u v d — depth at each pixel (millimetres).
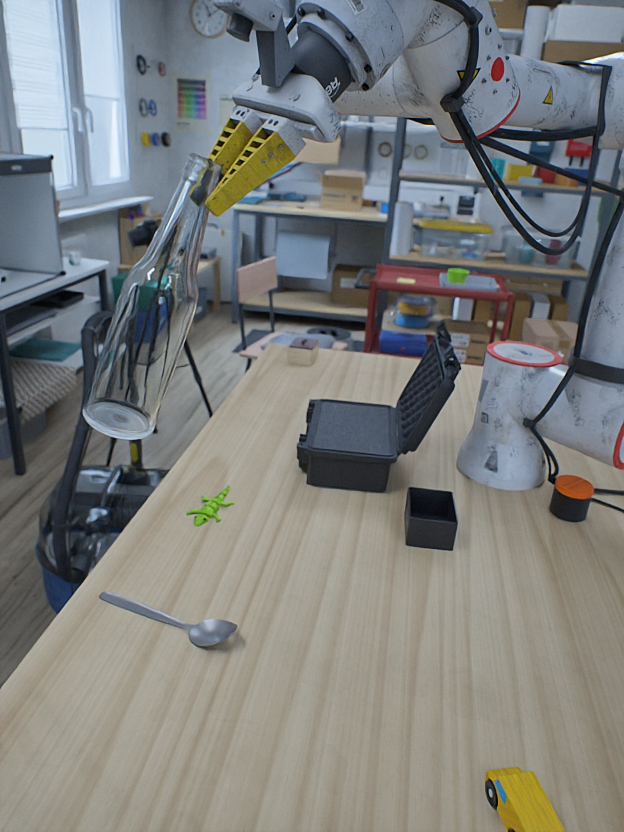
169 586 755
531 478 1014
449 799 533
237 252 4648
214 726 583
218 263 5029
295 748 568
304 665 656
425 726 597
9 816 498
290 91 449
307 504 939
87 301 3096
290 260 4711
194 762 549
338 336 3430
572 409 894
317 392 1345
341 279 4944
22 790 518
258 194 4918
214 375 3839
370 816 515
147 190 4835
